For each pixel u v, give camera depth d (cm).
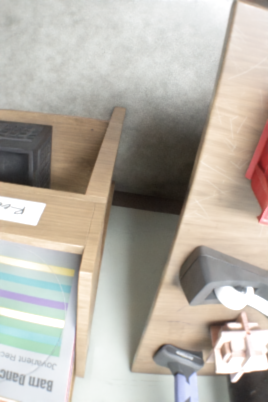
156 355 53.5
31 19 89.3
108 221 104.1
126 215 112.6
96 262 48.1
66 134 96.0
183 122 108.6
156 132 111.1
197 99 103.8
